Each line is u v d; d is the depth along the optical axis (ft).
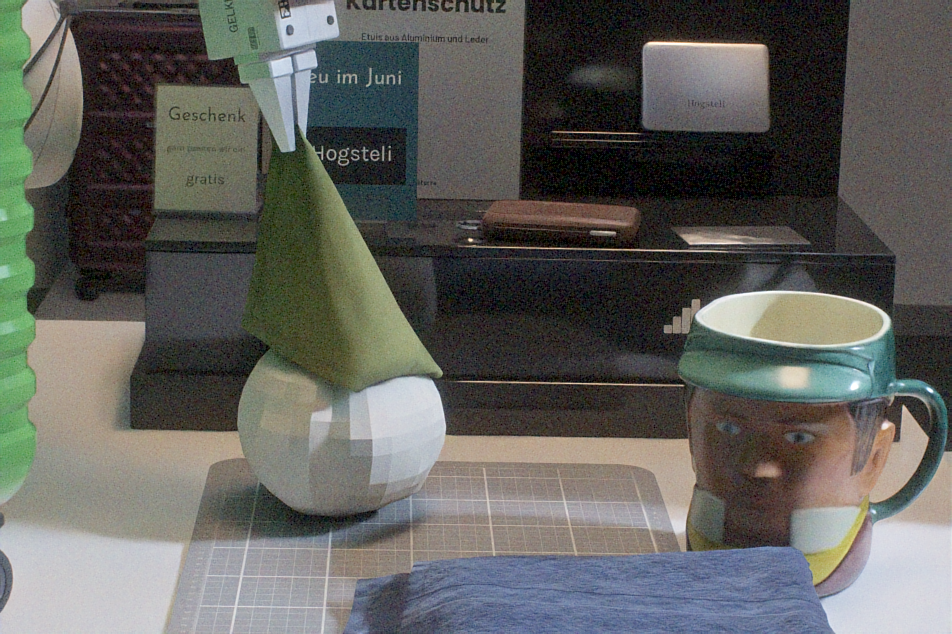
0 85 4.014
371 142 5.681
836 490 4.532
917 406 18.015
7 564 4.344
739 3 6.145
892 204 19.954
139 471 5.265
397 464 4.809
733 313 4.813
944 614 4.535
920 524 5.055
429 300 5.558
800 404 4.461
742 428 4.513
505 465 5.355
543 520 4.987
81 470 5.260
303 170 4.861
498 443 5.548
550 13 6.135
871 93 19.733
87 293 18.282
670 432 5.616
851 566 4.598
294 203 4.863
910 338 20.075
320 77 5.662
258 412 4.837
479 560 4.414
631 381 5.609
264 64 4.777
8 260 4.093
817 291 5.582
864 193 19.925
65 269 19.366
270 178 4.905
